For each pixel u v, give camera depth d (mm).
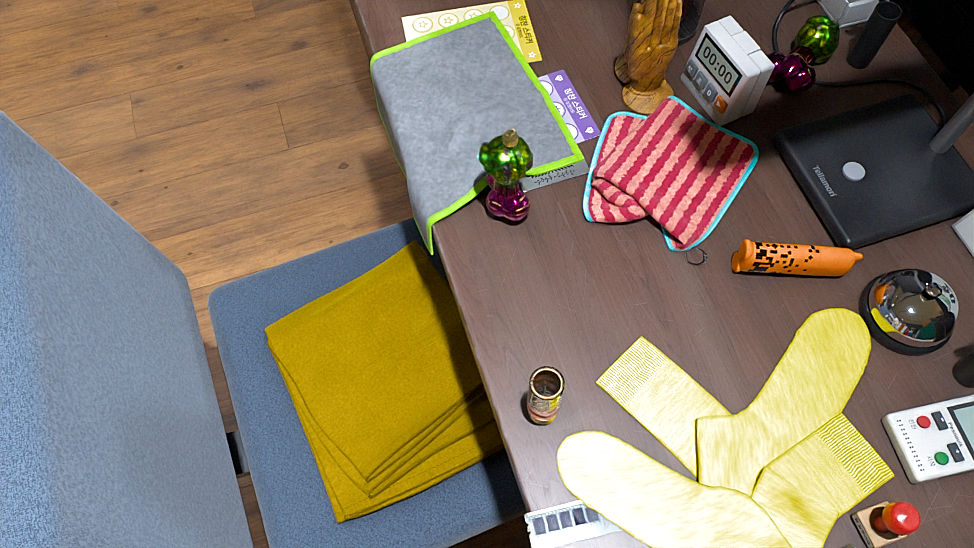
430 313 976
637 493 632
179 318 838
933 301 664
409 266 981
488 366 691
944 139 752
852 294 719
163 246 1602
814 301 716
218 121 1753
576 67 853
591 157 796
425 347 945
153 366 715
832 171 760
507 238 752
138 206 1649
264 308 1017
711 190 763
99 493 533
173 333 801
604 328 706
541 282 729
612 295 722
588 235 753
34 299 554
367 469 877
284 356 935
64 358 561
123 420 612
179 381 763
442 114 819
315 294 1025
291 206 1643
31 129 1749
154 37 1876
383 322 968
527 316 713
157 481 627
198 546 653
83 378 577
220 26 1890
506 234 754
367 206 1641
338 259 1050
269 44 1860
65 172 699
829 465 643
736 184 774
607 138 804
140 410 650
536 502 635
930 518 625
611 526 623
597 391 679
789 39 867
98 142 1730
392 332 967
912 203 741
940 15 896
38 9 1925
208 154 1710
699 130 798
